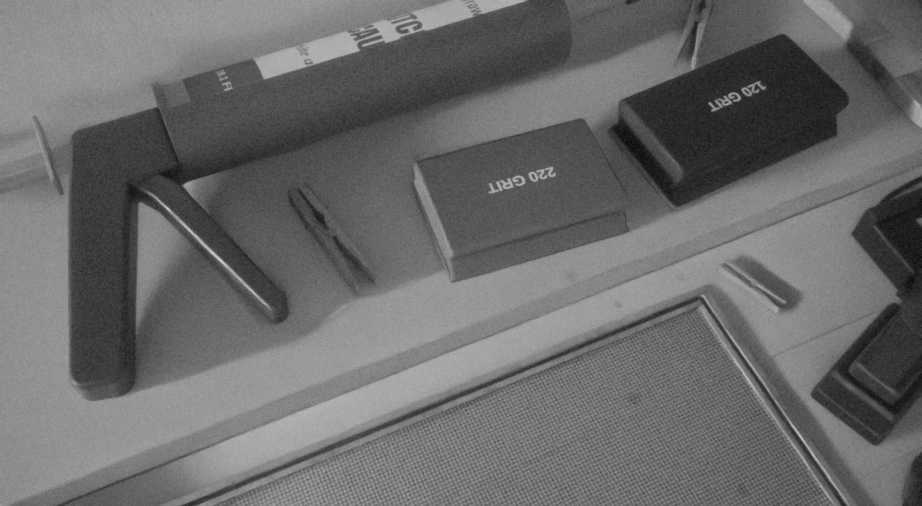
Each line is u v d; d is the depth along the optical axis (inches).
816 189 20.49
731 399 35.73
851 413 34.54
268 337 18.33
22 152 20.78
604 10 23.62
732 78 20.59
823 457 34.13
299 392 17.72
